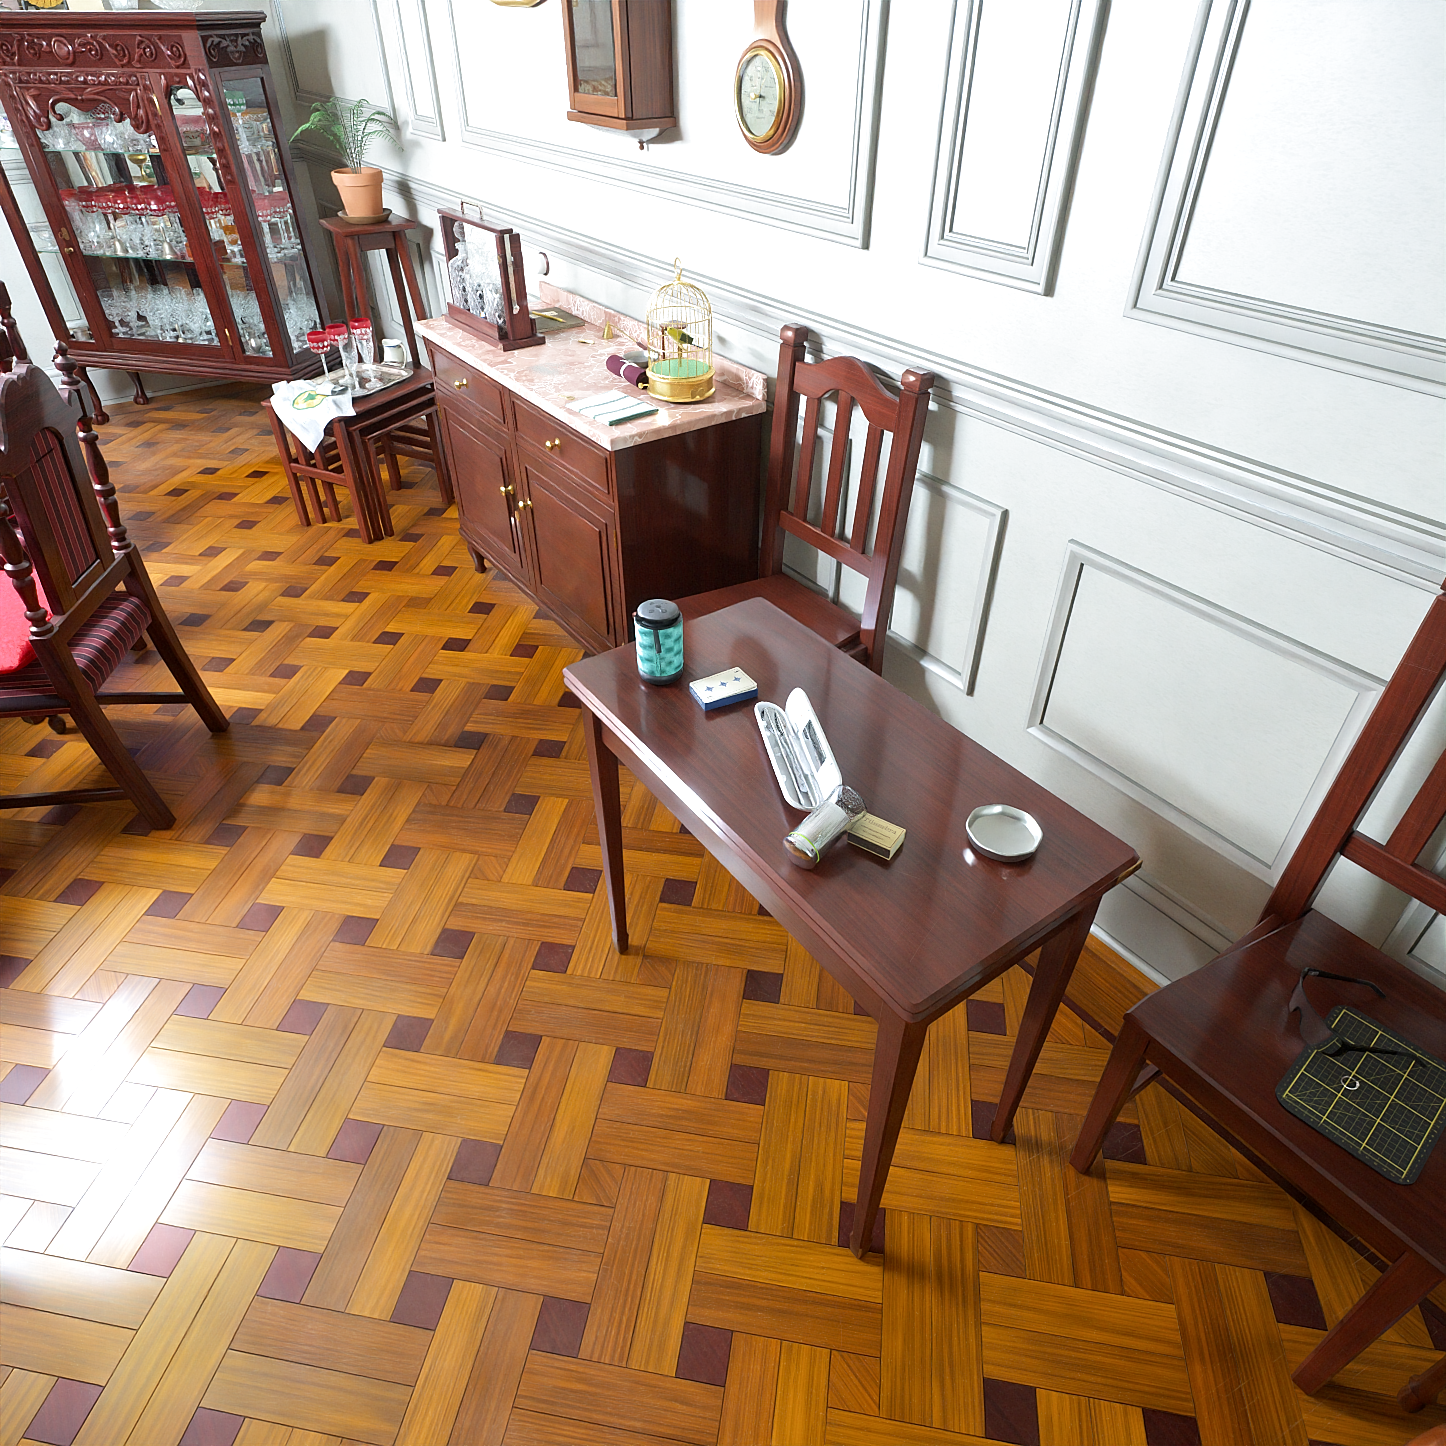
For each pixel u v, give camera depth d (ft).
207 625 10.287
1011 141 5.317
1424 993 4.718
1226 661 5.374
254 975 6.616
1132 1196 5.394
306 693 9.285
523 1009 6.392
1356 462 4.465
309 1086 5.943
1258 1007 4.654
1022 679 6.709
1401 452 4.299
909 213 6.069
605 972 6.633
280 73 15.033
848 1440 4.486
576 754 8.535
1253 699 5.321
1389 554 4.436
